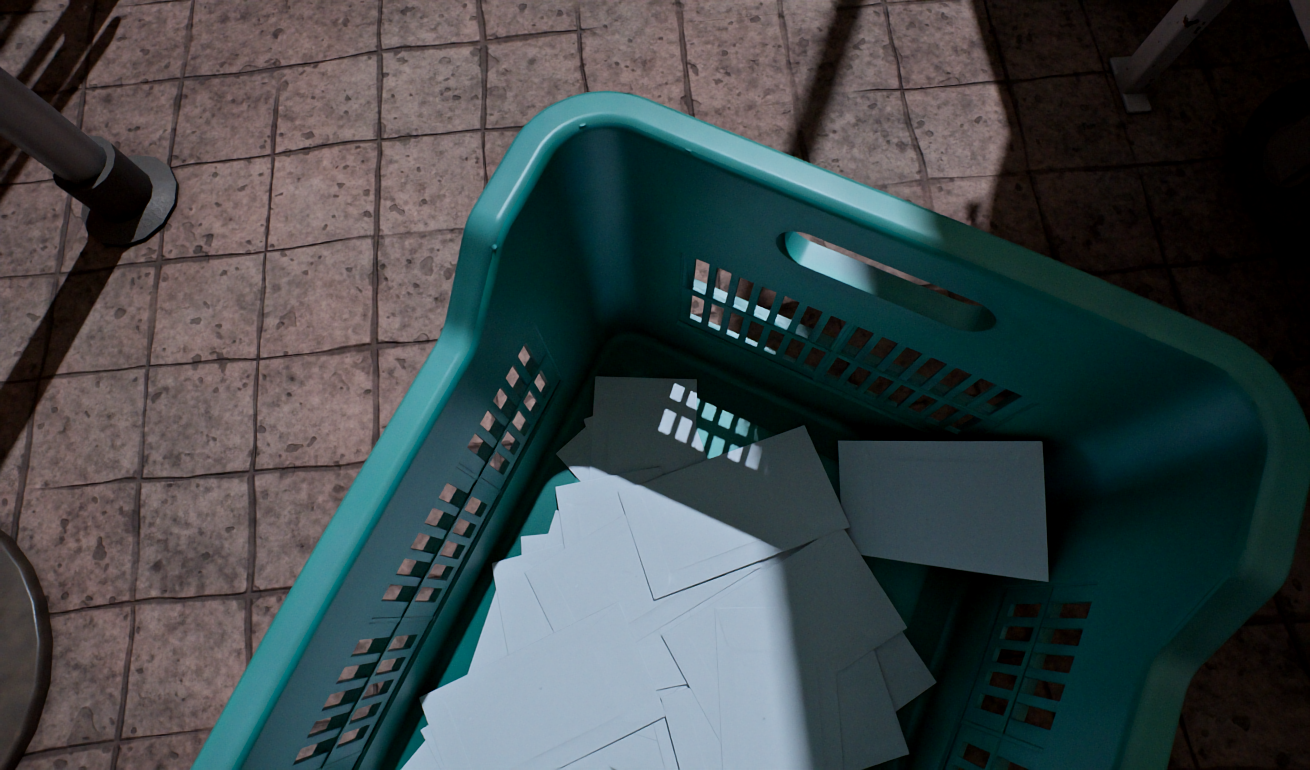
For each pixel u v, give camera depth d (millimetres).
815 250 438
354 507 376
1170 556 368
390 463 383
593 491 624
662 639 587
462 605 597
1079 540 466
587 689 576
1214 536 341
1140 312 351
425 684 589
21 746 592
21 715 592
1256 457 336
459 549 543
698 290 540
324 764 456
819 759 557
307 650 364
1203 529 351
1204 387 359
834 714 566
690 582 596
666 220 460
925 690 584
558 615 593
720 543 604
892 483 578
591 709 572
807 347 540
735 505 614
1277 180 674
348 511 376
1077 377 409
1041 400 450
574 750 564
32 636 609
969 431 545
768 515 611
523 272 421
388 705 530
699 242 466
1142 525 405
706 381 662
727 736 563
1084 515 474
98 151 667
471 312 393
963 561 529
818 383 592
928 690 583
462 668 597
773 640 582
